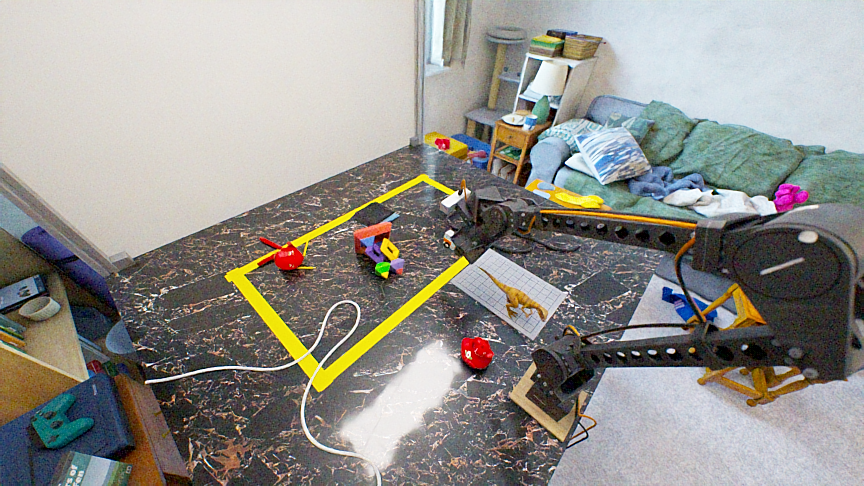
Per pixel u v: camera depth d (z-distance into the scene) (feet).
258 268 3.010
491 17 8.072
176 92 2.623
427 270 3.097
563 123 7.343
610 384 4.785
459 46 7.119
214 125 2.955
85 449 2.412
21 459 2.347
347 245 3.308
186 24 2.452
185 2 2.384
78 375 3.195
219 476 1.813
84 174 2.469
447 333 2.583
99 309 4.807
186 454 1.884
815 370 0.779
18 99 2.049
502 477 1.875
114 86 2.339
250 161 3.384
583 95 8.088
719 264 0.921
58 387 2.925
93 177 2.517
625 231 1.325
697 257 0.959
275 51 3.008
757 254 0.812
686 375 4.953
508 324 2.677
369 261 3.150
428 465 1.902
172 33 2.420
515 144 7.332
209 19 2.536
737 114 6.302
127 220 2.839
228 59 2.768
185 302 2.684
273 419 2.047
